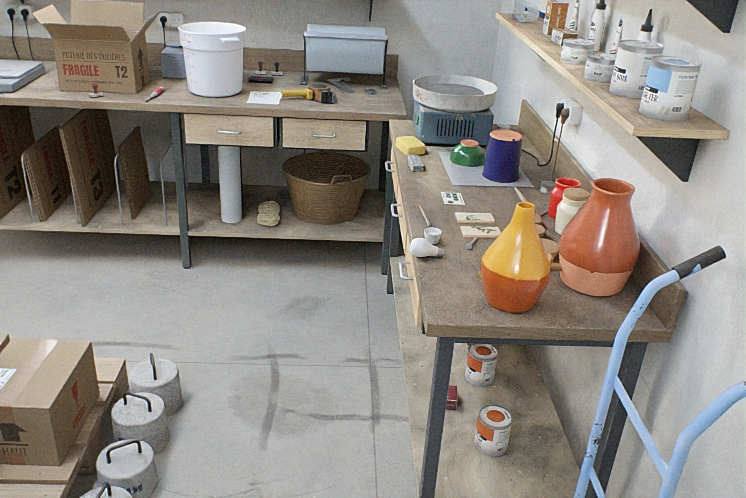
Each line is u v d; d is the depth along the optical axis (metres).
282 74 3.826
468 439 2.332
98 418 2.449
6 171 3.667
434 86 2.987
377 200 4.085
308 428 2.653
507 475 2.196
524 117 3.134
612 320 1.763
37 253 3.747
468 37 3.905
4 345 2.482
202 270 3.681
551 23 2.501
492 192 2.483
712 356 1.598
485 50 3.942
